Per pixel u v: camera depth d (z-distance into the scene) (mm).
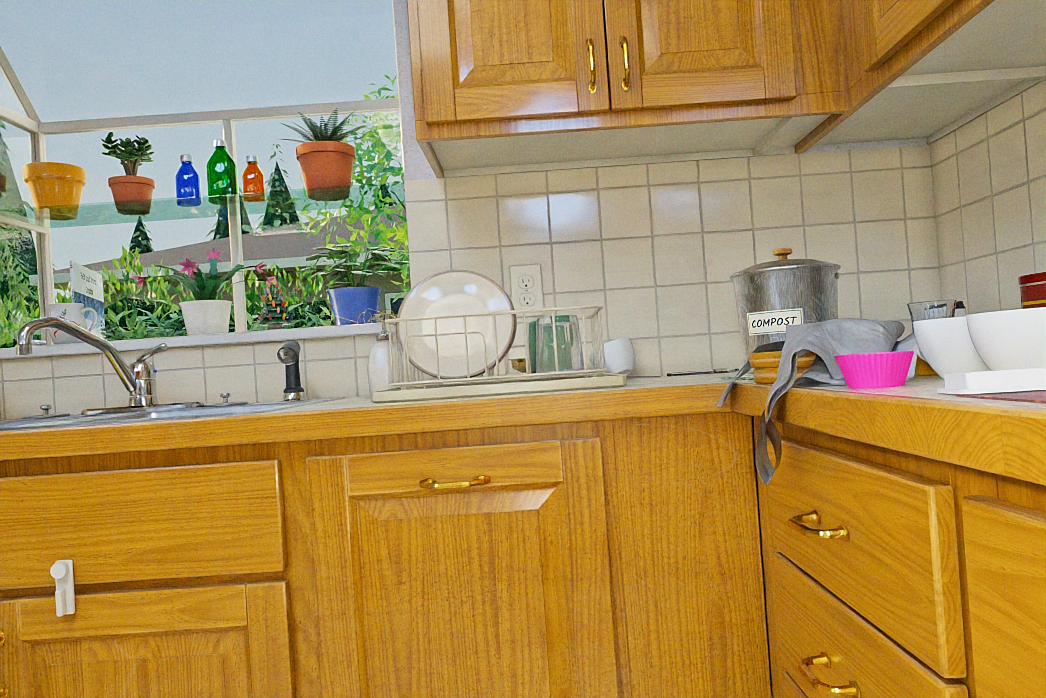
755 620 1120
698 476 1123
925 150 1712
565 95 1403
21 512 1107
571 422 1125
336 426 1084
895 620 648
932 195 1711
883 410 598
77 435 1086
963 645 575
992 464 458
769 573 1090
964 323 751
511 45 1406
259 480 1105
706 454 1124
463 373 1266
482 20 1407
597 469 1103
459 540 1105
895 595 645
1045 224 1347
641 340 1710
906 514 615
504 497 1111
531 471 1104
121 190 2019
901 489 621
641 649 1120
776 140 1657
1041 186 1351
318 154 1970
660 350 1709
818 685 756
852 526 726
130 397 1586
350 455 1105
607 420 1125
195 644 1109
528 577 1104
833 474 766
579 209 1714
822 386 816
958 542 580
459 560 1104
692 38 1405
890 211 1711
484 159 1651
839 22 1423
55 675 1105
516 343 1711
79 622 1104
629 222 1713
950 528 575
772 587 1080
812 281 1359
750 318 1409
